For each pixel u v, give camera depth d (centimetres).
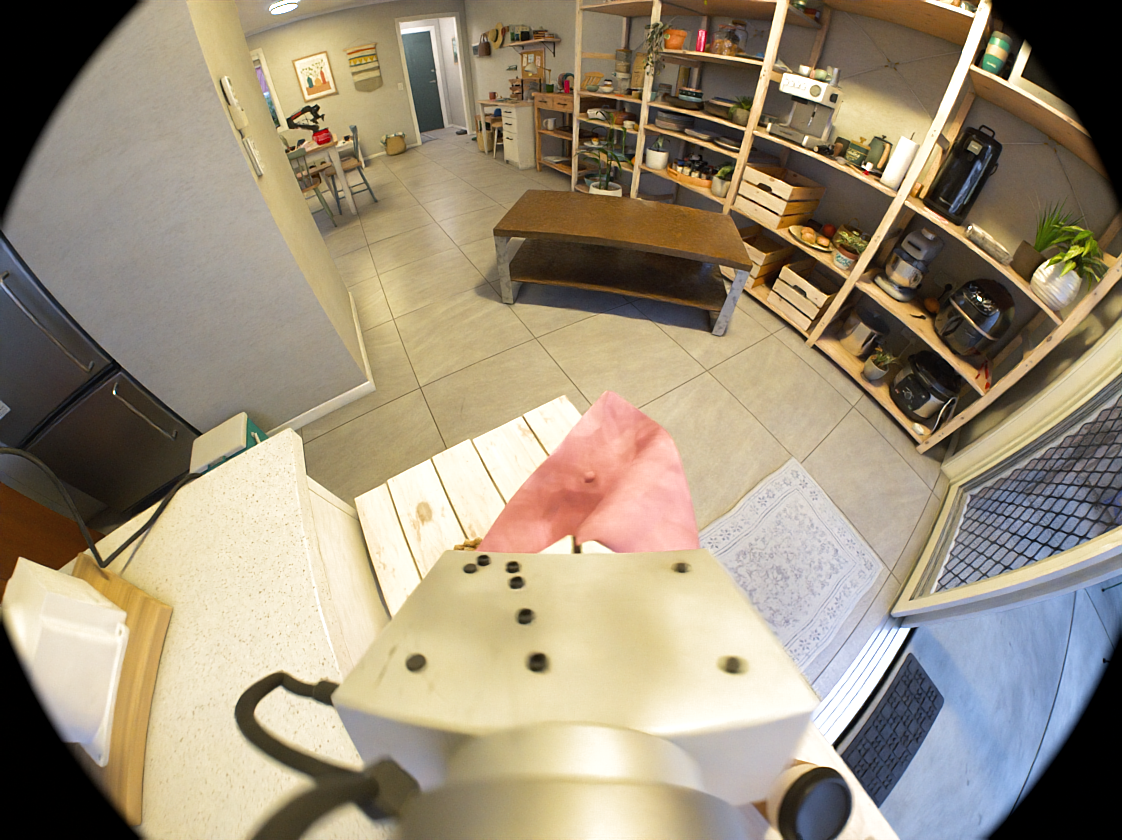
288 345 103.1
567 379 145.8
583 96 226.6
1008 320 75.0
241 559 19.1
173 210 51.5
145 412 78.7
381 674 7.1
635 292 157.8
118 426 72.5
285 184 94.7
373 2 248.5
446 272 197.3
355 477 117.1
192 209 55.1
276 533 20.6
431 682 7.1
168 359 74.7
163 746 9.6
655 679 7.2
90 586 13.3
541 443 41.4
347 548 30.6
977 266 93.8
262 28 198.0
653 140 232.2
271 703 13.8
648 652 8.3
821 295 145.5
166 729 10.4
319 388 124.1
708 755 5.7
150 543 18.4
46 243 27.7
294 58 255.0
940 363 112.2
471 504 36.6
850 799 11.7
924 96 74.6
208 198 56.4
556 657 8.3
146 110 30.7
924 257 98.7
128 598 14.1
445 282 190.5
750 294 190.3
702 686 6.8
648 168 200.0
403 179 332.2
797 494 114.0
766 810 14.2
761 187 160.9
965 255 97.1
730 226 151.9
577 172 270.7
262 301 86.6
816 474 119.4
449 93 503.3
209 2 28.5
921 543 98.7
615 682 7.3
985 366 95.5
